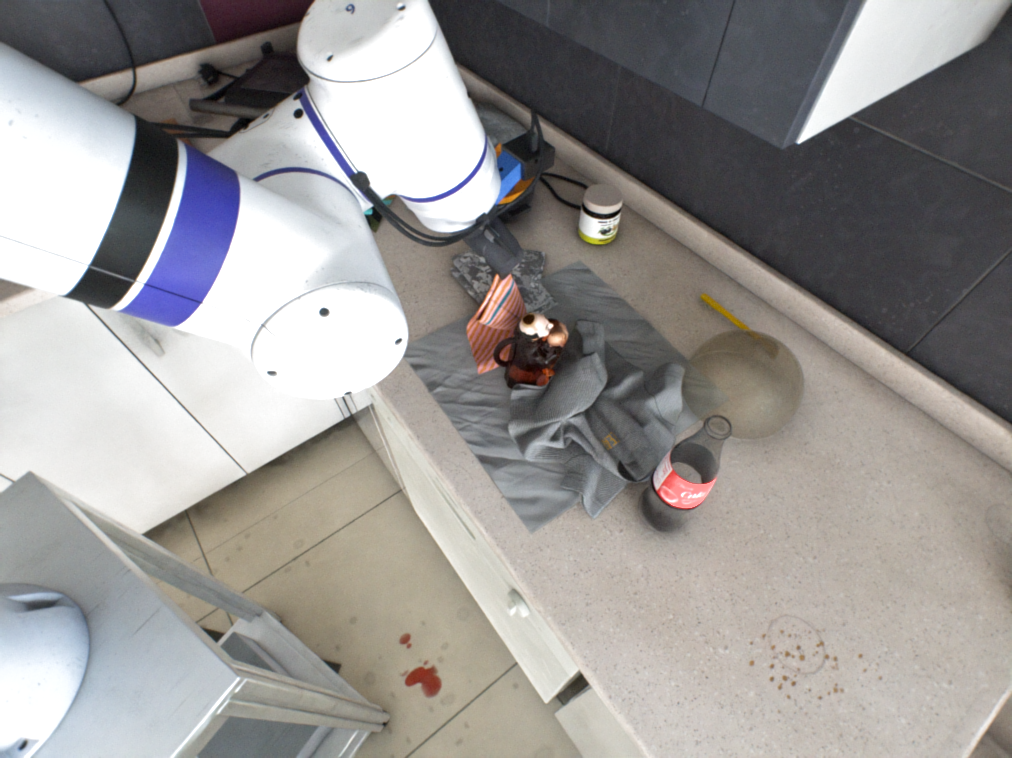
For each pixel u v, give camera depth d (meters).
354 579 1.469
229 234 0.266
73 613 0.567
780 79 0.373
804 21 0.343
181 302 0.268
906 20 0.376
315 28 0.358
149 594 0.596
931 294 0.658
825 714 0.520
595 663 0.548
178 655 0.560
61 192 0.216
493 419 0.720
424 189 0.447
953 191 0.587
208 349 1.186
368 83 0.350
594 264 0.901
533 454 0.680
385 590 1.451
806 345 0.794
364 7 0.348
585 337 0.775
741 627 0.567
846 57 0.359
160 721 0.526
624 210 0.987
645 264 0.901
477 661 1.348
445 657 1.354
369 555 1.507
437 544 1.524
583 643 0.559
